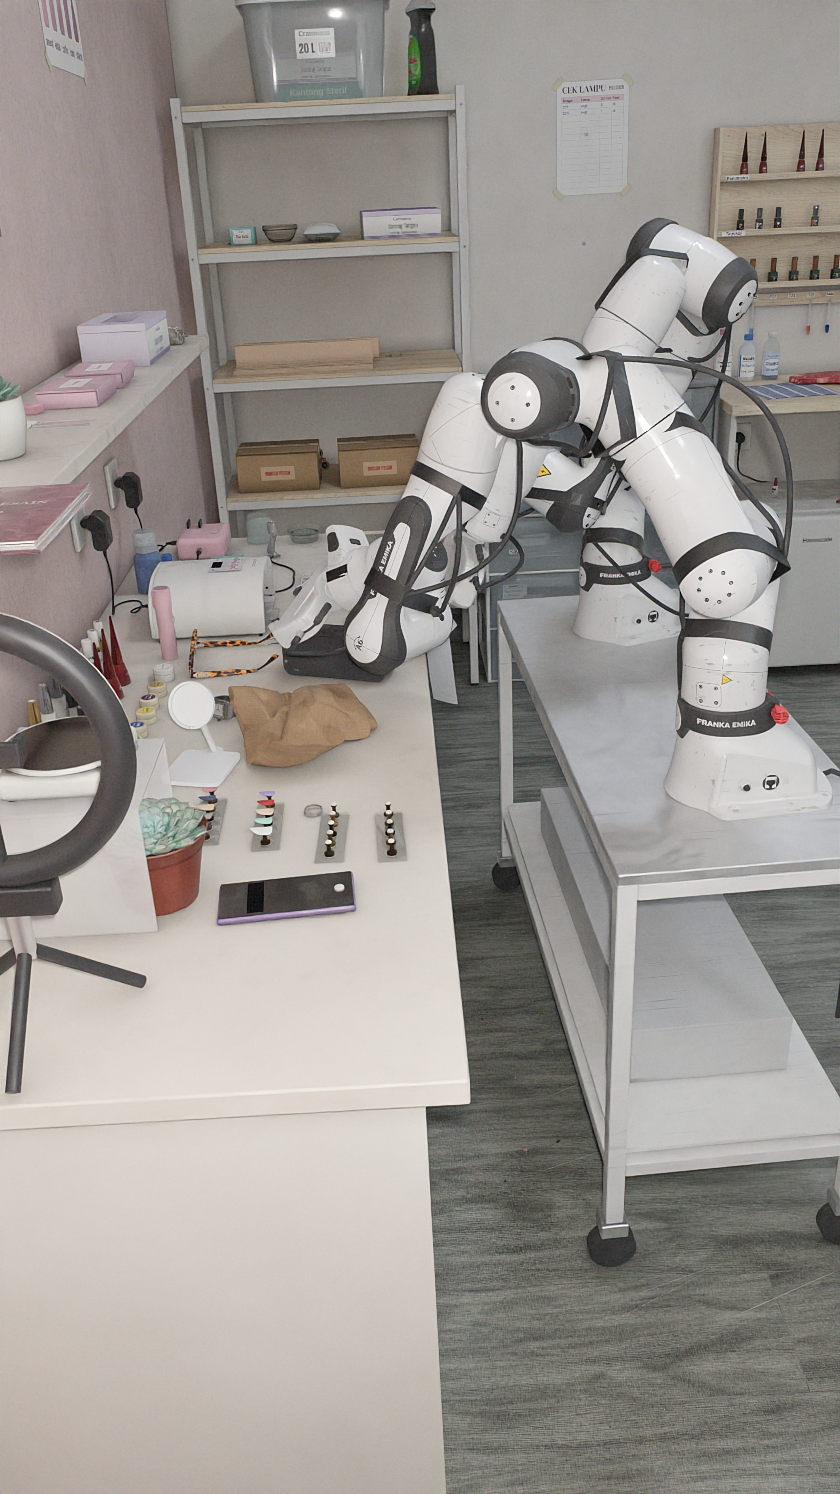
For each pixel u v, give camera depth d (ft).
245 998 3.766
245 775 5.186
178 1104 3.382
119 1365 3.947
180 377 10.497
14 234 5.946
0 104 5.833
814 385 11.680
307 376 10.949
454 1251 5.879
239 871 4.464
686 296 6.020
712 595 4.604
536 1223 6.013
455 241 10.490
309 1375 4.000
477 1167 6.369
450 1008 3.676
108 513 7.589
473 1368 5.299
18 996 3.477
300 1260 3.762
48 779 3.940
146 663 6.462
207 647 6.644
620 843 4.994
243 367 11.345
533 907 7.405
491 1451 4.952
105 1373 3.962
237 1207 3.653
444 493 5.133
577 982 6.612
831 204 11.664
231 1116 3.408
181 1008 3.735
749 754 5.098
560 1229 5.972
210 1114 3.402
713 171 11.482
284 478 11.527
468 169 11.456
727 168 11.494
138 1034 3.629
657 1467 4.860
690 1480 4.806
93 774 3.944
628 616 7.063
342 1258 3.764
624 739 5.897
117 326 6.518
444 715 11.707
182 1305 3.833
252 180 11.436
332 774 5.158
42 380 6.294
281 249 10.471
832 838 4.956
